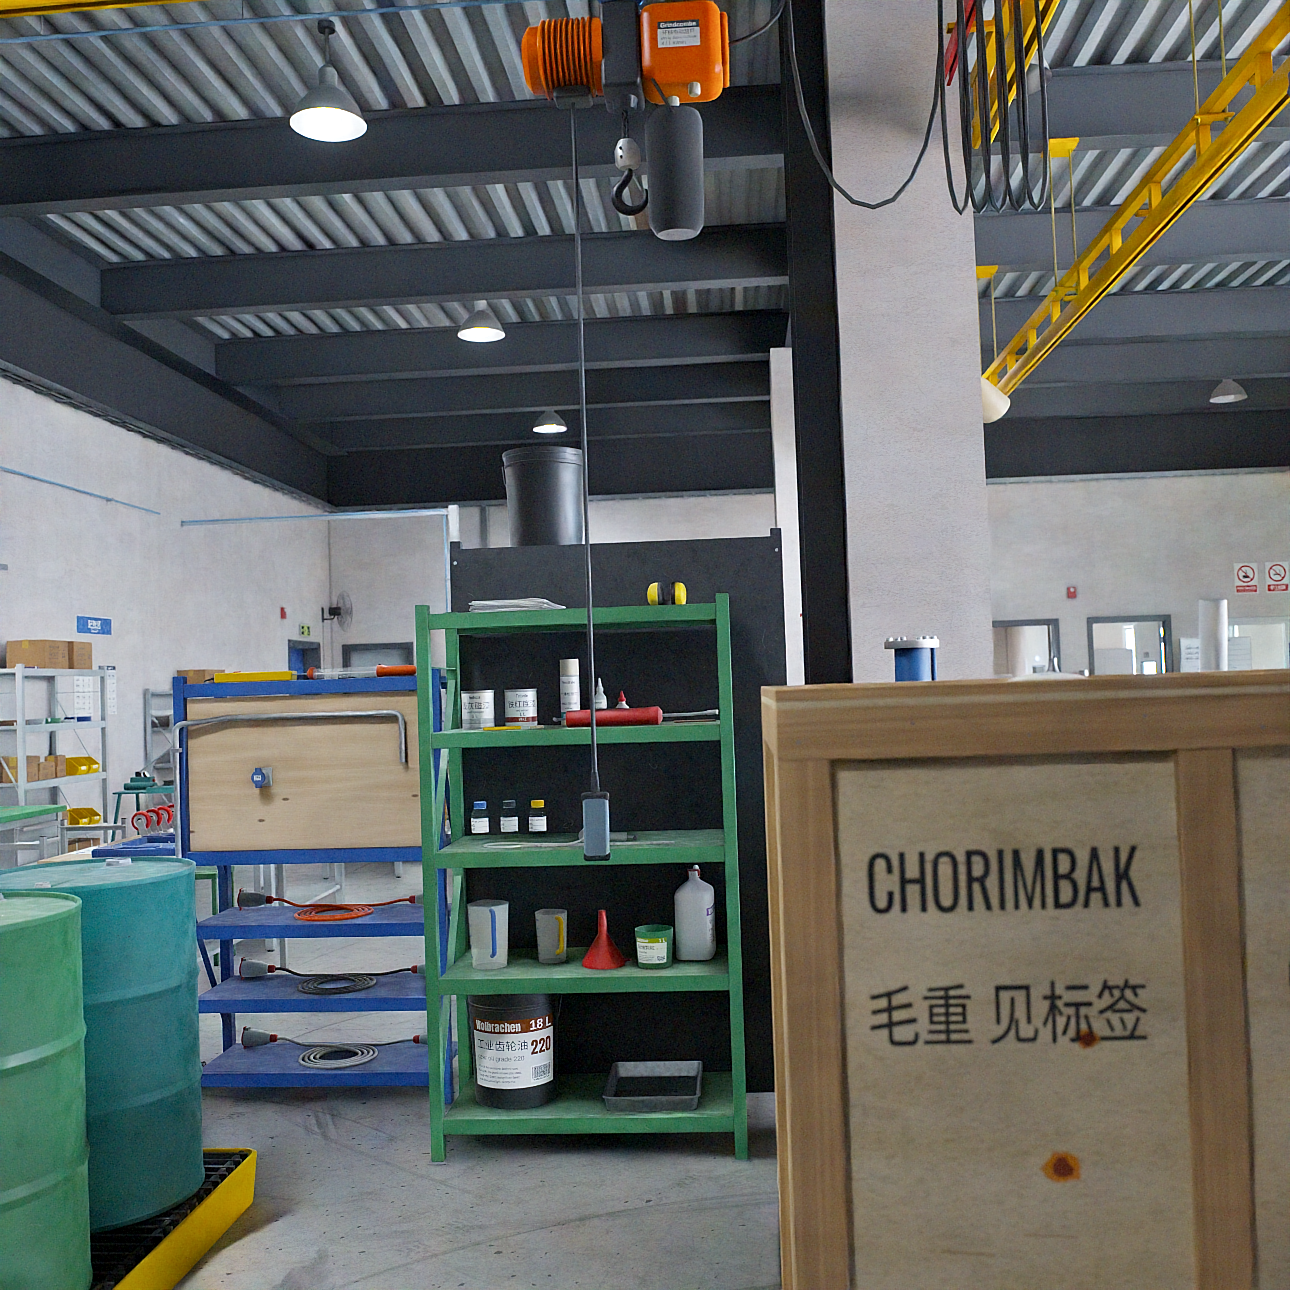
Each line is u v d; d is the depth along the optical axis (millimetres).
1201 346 13957
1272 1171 1605
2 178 8061
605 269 10165
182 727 4540
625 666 4389
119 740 10825
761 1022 4320
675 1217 3434
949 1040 1637
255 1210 3564
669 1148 3952
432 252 10264
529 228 10150
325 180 7819
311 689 4515
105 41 6951
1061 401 15867
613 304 12267
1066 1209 1620
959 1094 1634
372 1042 4803
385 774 4506
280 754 4534
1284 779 1619
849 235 5037
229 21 5799
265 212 9435
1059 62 7631
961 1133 1632
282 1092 4633
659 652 4382
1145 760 1632
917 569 4979
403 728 4485
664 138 3264
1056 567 16108
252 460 14127
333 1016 5716
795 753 1644
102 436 10709
